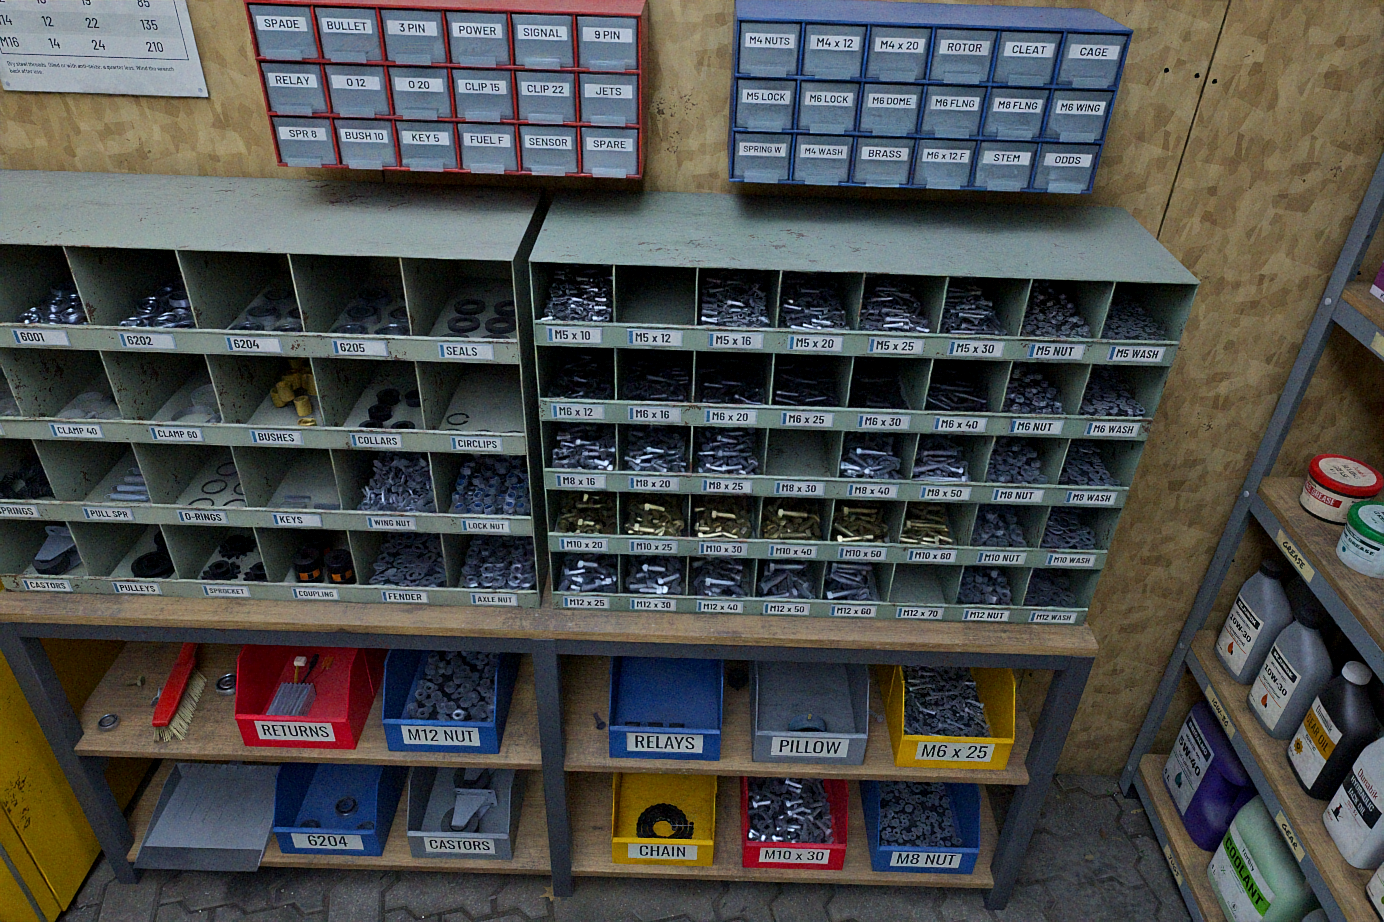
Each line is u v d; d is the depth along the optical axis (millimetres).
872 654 1593
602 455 1482
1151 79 1418
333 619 1577
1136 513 1853
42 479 1563
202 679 1890
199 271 1332
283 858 1938
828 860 1934
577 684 1917
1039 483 1475
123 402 1415
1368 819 1496
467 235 1336
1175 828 2034
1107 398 1438
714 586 1641
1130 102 1436
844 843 1918
